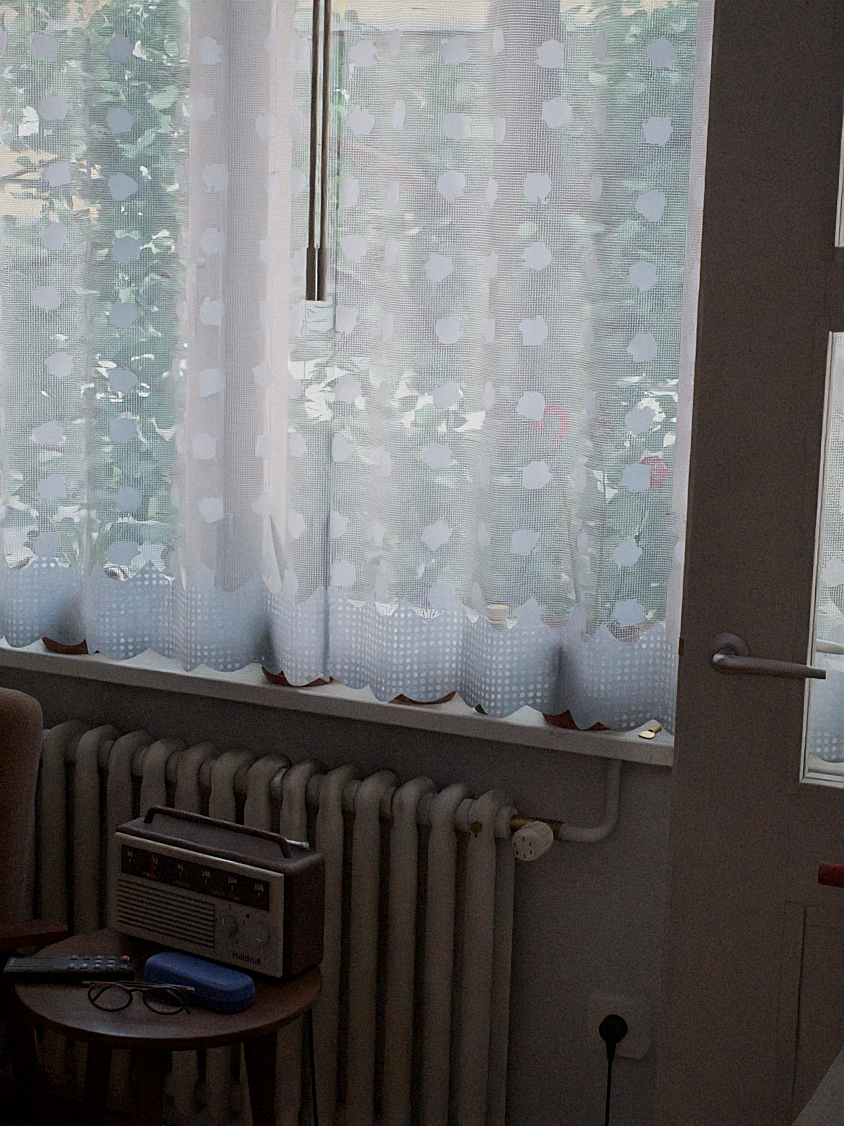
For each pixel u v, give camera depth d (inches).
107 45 114.62
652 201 104.19
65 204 119.81
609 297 104.65
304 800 120.15
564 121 106.15
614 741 111.55
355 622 115.77
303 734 125.18
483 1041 117.19
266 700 120.35
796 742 96.02
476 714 115.26
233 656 119.30
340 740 124.16
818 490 93.79
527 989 121.50
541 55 104.95
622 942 118.45
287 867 105.96
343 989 123.50
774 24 91.29
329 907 119.78
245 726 126.82
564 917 119.75
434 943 117.11
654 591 112.67
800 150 91.74
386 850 120.81
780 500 94.63
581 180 106.67
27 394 120.98
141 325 118.23
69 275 120.62
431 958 117.40
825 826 96.29
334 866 119.36
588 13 105.12
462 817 116.47
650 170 103.81
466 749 120.70
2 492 122.62
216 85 121.82
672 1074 101.33
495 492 108.98
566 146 106.43
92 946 111.58
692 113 103.70
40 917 132.29
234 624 118.97
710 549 96.29
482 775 120.53
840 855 96.24
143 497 120.15
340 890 119.94
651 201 104.16
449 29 107.29
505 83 105.36
